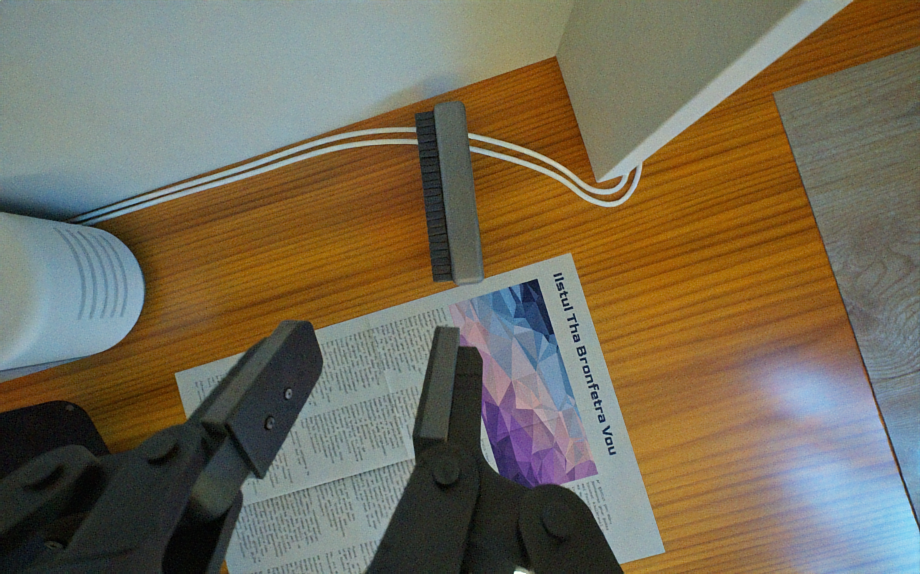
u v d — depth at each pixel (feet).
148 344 0.821
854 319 0.732
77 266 0.663
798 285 0.743
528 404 0.769
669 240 0.759
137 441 0.818
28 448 0.673
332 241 0.801
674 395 0.753
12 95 0.489
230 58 0.535
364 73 0.654
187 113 0.620
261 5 0.469
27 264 0.602
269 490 0.798
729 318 0.749
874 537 0.726
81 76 0.492
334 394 0.793
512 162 0.781
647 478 0.753
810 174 0.742
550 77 0.779
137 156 0.693
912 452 0.722
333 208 0.802
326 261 0.801
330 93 0.680
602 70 0.611
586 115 0.719
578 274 0.769
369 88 0.700
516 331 0.773
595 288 0.766
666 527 0.749
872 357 0.729
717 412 0.748
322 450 0.793
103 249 0.727
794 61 0.751
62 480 0.200
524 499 0.185
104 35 0.446
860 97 0.739
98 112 0.561
